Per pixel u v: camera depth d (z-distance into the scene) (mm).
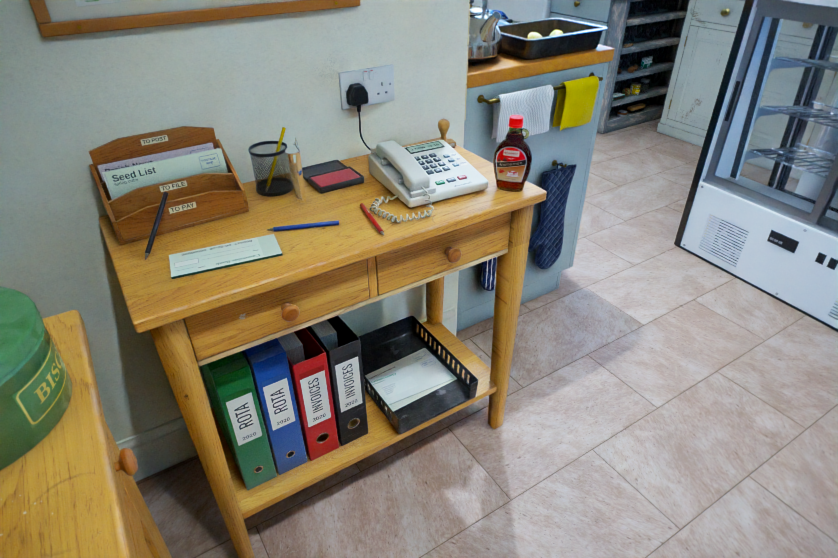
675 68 3553
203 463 1090
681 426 1667
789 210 2071
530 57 1638
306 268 973
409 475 1530
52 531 458
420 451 1597
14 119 1001
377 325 1761
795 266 2089
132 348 1341
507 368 1531
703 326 2058
